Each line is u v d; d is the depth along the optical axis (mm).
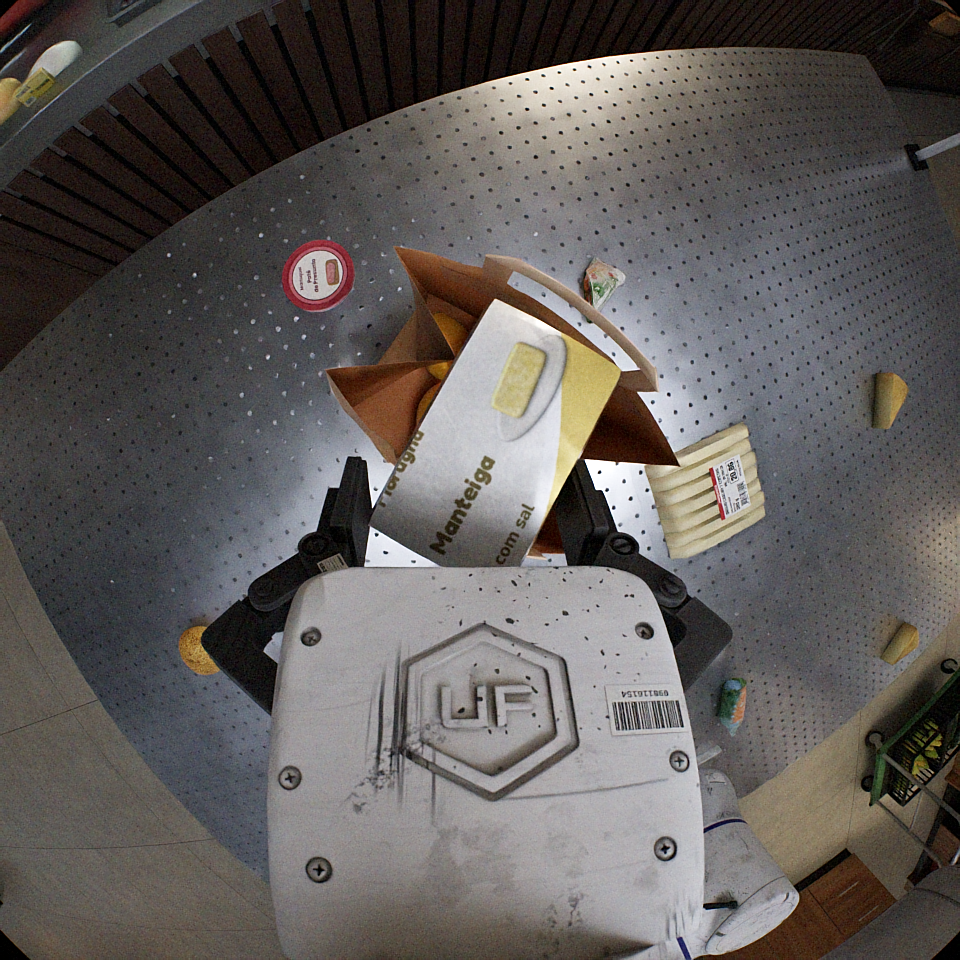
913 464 625
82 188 584
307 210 486
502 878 63
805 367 572
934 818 2291
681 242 532
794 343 565
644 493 573
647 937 54
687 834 70
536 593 116
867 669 677
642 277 534
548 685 96
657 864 65
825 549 619
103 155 547
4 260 614
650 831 71
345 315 510
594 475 563
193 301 487
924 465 625
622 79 490
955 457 636
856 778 1863
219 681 558
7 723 1341
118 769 1422
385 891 60
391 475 175
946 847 2004
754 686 642
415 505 169
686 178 519
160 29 375
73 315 467
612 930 55
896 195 548
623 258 529
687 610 138
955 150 1371
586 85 488
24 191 474
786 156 524
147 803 1458
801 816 1844
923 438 617
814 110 514
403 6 567
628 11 725
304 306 465
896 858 2305
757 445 580
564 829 71
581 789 77
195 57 470
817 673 658
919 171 545
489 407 170
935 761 1588
